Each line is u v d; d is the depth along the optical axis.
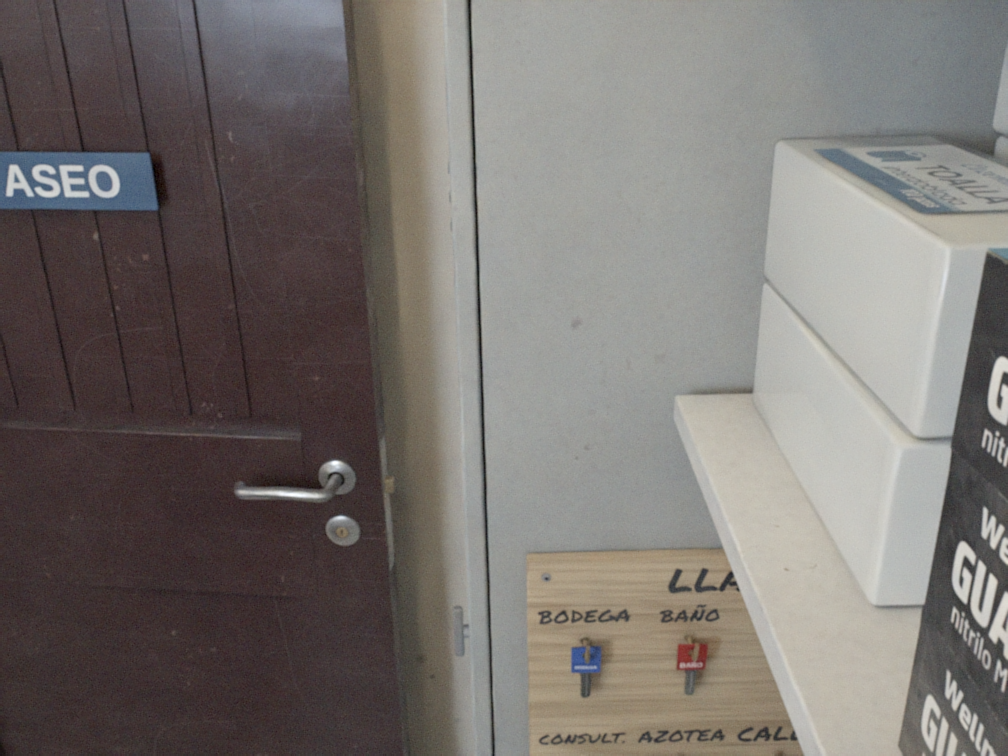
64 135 1.217
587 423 0.727
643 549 0.772
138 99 1.188
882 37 0.621
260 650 1.517
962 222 0.424
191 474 1.379
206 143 1.198
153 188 1.212
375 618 1.440
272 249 1.248
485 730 0.849
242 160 1.206
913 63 0.627
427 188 1.345
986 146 0.649
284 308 1.279
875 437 0.457
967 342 0.412
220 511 1.399
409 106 1.301
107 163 1.207
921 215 0.436
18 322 1.337
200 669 1.548
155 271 1.276
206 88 1.176
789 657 0.440
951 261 0.397
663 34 0.618
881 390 0.461
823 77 0.630
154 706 1.593
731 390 0.718
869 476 0.466
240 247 1.252
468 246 0.676
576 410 0.723
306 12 1.108
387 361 1.448
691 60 0.625
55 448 1.391
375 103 1.299
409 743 1.741
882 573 0.460
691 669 0.784
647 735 0.831
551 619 0.781
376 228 1.367
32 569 1.485
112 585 1.479
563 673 0.804
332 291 1.240
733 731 0.831
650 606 0.778
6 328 1.343
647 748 0.837
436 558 1.586
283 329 1.291
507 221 0.665
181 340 1.317
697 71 0.628
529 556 0.765
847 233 0.495
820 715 0.407
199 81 1.169
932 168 0.512
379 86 1.290
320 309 1.252
